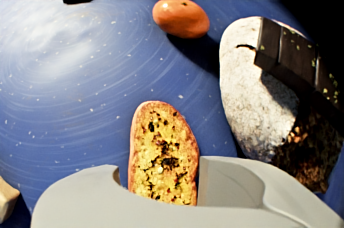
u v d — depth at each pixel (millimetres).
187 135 145
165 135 148
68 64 177
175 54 158
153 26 160
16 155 189
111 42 169
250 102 93
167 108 146
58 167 181
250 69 83
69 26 177
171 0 103
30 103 185
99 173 68
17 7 198
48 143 182
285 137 72
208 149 158
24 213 190
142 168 153
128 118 169
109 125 172
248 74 87
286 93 62
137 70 166
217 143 156
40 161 184
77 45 175
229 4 132
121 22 166
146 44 163
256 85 82
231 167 61
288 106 64
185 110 160
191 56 156
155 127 149
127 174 170
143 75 165
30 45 187
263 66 64
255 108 90
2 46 198
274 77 66
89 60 173
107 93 171
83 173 78
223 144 155
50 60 181
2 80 194
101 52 171
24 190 189
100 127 173
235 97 108
